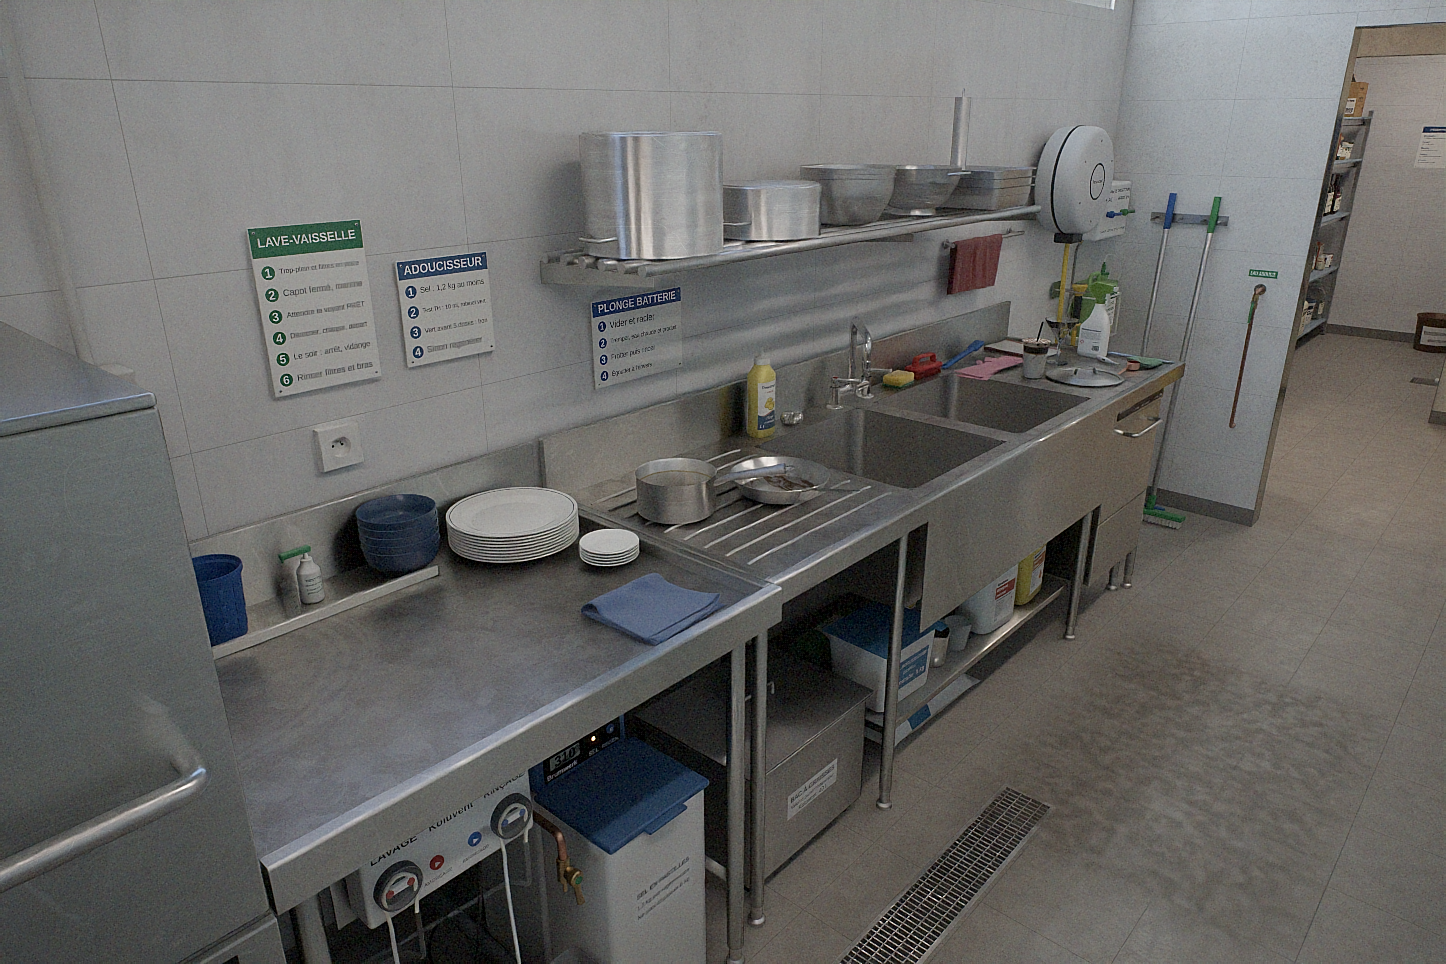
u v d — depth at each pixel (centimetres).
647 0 218.0
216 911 108.0
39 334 146.9
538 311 215.8
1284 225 395.4
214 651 160.0
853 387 300.5
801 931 220.4
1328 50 370.0
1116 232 424.5
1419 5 348.6
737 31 241.2
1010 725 294.5
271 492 179.8
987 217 283.2
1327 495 470.7
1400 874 236.2
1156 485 436.8
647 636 165.5
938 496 225.7
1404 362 721.1
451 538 196.2
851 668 263.6
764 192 220.0
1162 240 423.4
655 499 210.3
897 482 294.8
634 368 240.2
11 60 133.6
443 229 193.5
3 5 131.7
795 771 228.4
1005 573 297.7
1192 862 240.3
